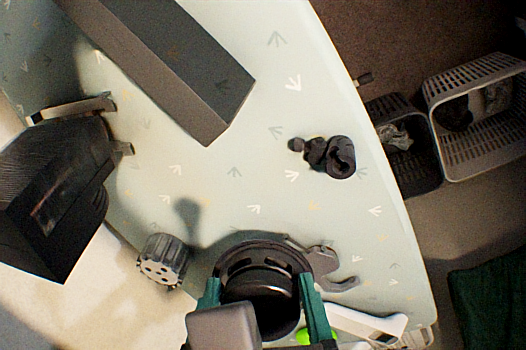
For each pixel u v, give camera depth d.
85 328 0.327
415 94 1.044
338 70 0.218
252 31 0.210
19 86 0.275
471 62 0.896
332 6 0.919
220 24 0.210
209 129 0.174
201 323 0.102
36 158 0.194
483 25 0.815
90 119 0.229
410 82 1.021
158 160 0.302
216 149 0.281
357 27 0.946
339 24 0.953
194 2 0.202
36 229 0.166
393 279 0.356
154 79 0.161
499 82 0.848
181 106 0.168
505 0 0.729
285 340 0.523
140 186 0.331
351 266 0.351
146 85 0.163
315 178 0.281
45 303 0.294
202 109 0.168
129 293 0.410
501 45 0.834
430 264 0.828
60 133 0.220
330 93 0.229
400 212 0.289
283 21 0.202
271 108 0.246
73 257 0.200
